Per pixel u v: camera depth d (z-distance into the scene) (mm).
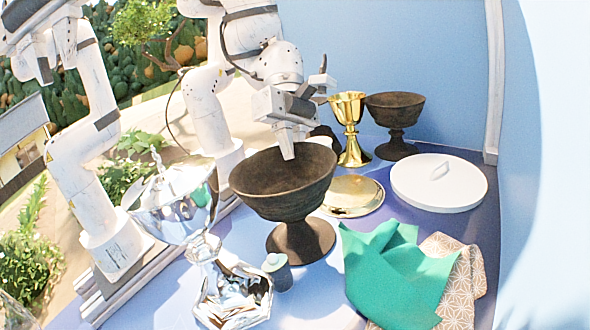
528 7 164
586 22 54
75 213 336
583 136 94
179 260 472
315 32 687
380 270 341
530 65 214
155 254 428
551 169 161
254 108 407
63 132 294
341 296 344
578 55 81
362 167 637
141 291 411
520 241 231
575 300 76
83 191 330
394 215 463
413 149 652
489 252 331
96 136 339
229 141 585
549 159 168
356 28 611
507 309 204
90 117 334
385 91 680
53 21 111
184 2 366
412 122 572
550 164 164
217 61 555
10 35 86
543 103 181
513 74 326
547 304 113
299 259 415
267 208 334
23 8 75
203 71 493
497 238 347
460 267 298
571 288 86
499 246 332
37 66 128
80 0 121
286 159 439
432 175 491
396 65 613
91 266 425
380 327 288
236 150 580
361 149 653
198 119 526
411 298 287
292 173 453
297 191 310
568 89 112
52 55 228
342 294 347
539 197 189
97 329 333
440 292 274
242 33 398
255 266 427
